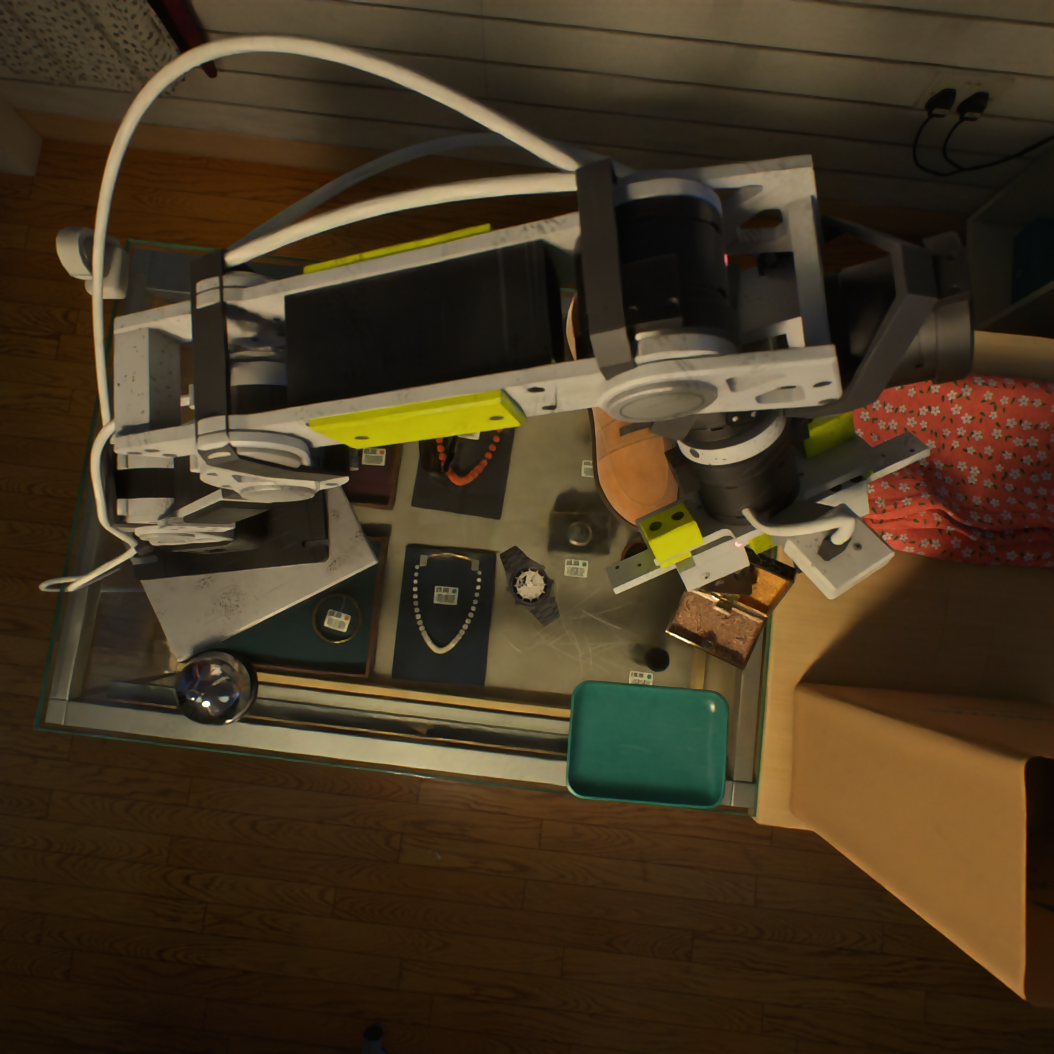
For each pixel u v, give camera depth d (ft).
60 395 5.352
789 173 0.692
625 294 0.647
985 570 2.201
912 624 2.181
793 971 4.900
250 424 0.827
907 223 5.365
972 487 2.138
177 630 2.136
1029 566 2.203
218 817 5.005
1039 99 4.043
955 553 2.092
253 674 2.123
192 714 2.013
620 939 4.920
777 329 0.833
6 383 5.361
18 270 5.464
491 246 0.755
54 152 5.576
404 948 4.909
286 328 0.832
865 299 0.813
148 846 4.981
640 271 0.645
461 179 5.467
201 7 4.082
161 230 5.505
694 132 4.651
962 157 4.595
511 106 4.606
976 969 4.905
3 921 4.920
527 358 0.738
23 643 5.140
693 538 1.150
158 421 0.901
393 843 4.989
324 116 4.931
